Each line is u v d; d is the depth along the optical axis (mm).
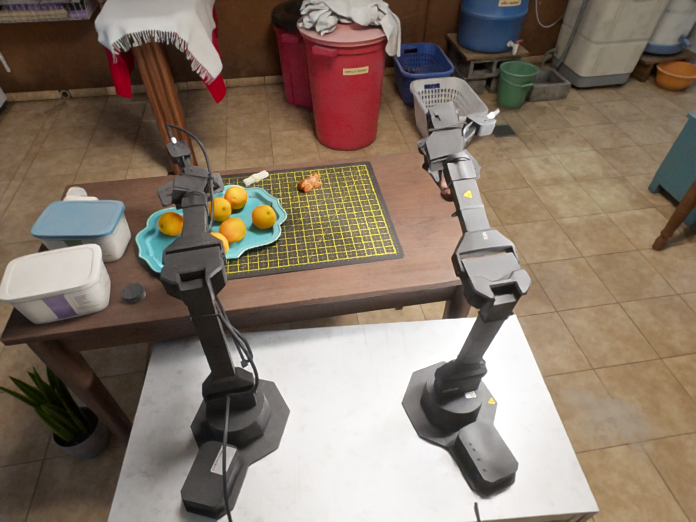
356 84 2585
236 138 3038
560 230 2395
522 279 696
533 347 1890
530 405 1030
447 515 874
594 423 1664
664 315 2007
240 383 879
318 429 991
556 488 909
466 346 821
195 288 710
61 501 1485
